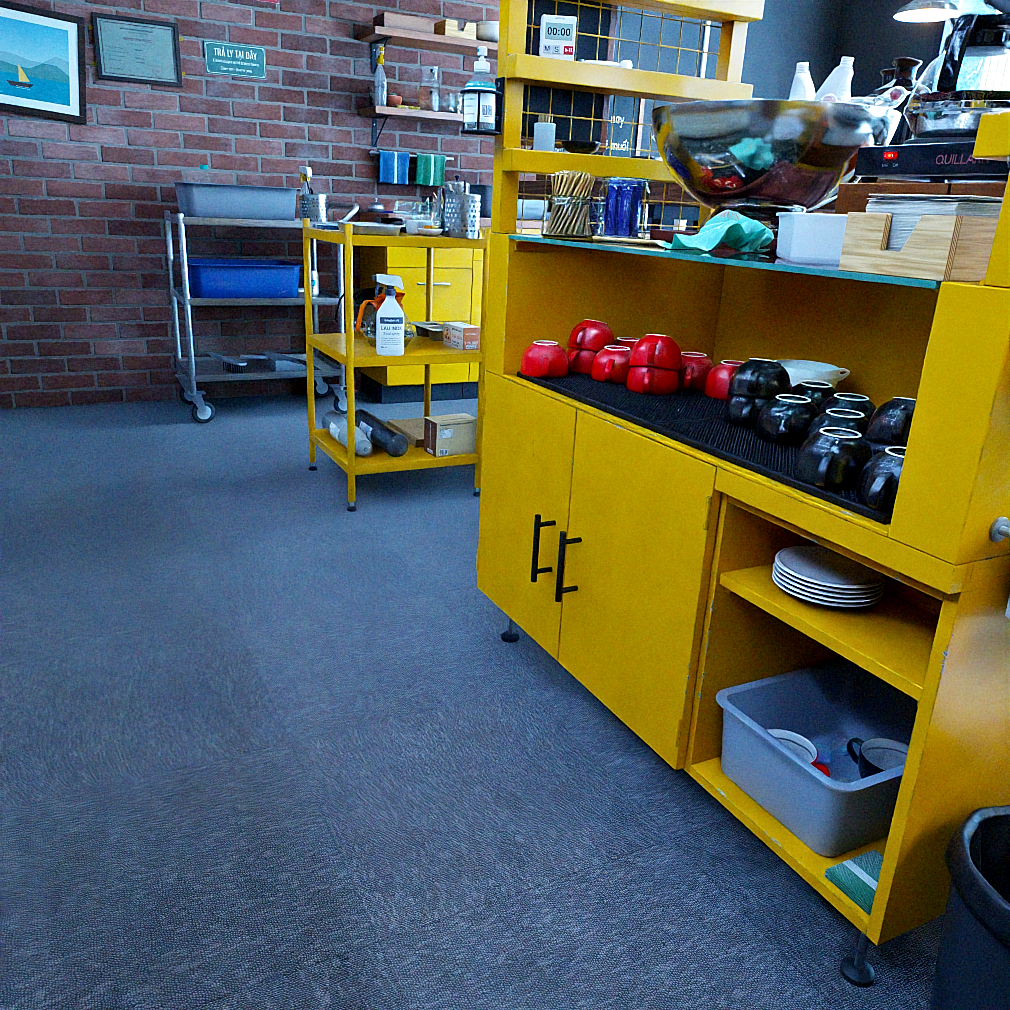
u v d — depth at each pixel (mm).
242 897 1247
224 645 1934
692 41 4797
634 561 1411
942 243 870
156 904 1229
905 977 1170
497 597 1899
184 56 3733
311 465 3199
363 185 4237
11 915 1201
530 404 1669
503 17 1601
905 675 1001
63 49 3516
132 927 1189
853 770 1370
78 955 1143
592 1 1693
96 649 1893
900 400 1116
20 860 1298
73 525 2574
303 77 3966
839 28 5191
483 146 4447
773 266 1796
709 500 1224
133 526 2587
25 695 1713
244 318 4179
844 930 1241
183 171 3867
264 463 3250
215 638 1962
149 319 3989
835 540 1031
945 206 877
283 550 2464
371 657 1912
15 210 3630
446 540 2593
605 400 1519
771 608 1176
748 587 1218
